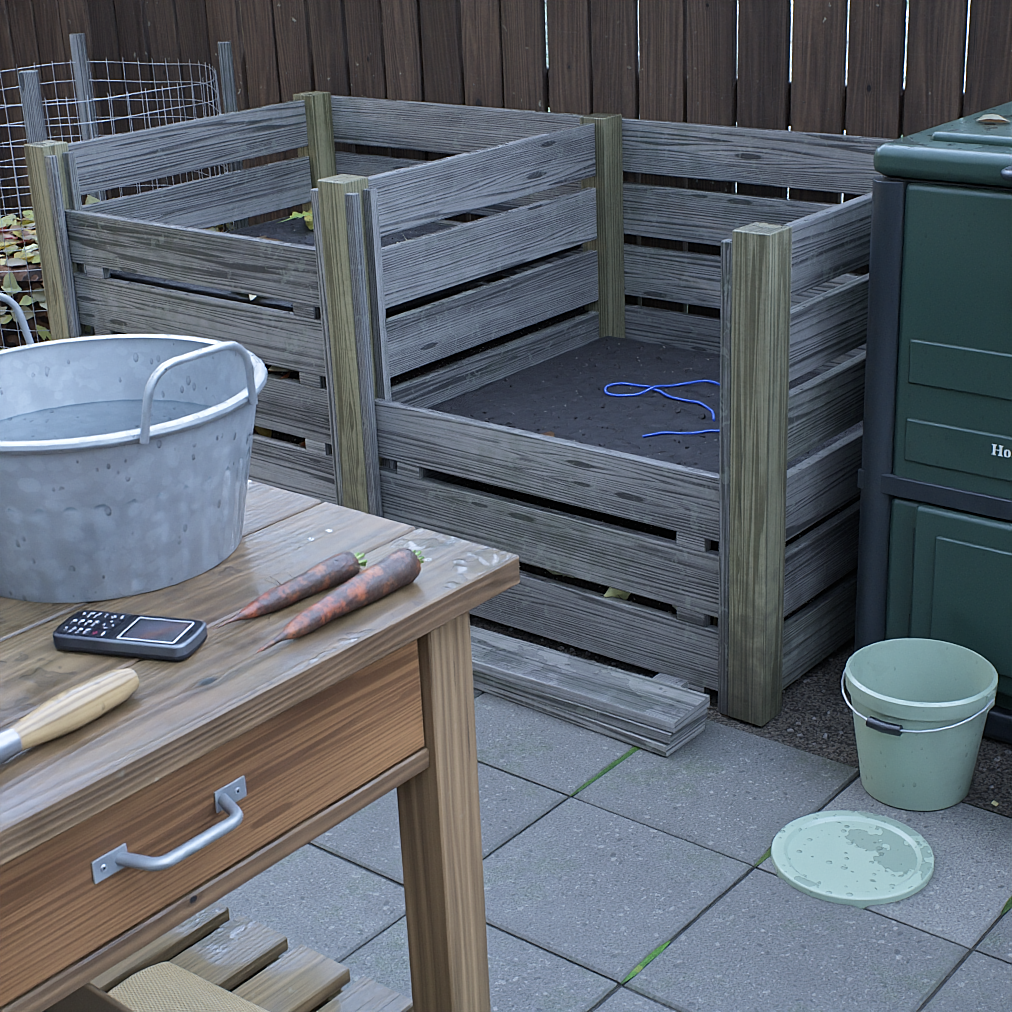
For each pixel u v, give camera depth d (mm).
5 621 1523
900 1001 2250
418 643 1595
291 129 4332
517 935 2424
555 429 3360
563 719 2999
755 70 3660
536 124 3991
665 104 3834
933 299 2691
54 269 3846
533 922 2445
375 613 1506
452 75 4199
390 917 2474
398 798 1687
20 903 1275
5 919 1267
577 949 2382
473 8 4094
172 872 1395
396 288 3392
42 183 3773
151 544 1546
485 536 3270
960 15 3335
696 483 2904
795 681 3117
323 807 1528
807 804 2714
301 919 2477
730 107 3729
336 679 1445
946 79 3395
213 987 1896
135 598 1560
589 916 2453
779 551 2867
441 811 1654
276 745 1462
